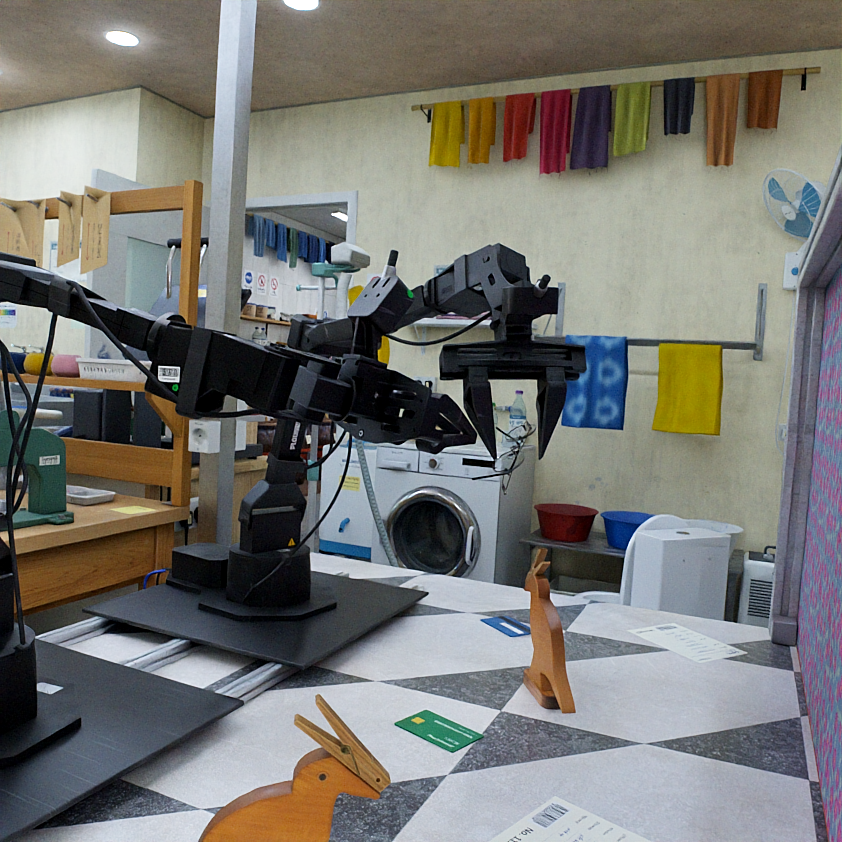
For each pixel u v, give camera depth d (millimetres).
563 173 3580
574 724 832
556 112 3452
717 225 3299
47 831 580
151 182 4126
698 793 694
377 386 640
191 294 1777
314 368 630
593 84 3505
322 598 1141
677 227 3371
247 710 823
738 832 631
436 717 829
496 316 787
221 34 1727
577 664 1016
